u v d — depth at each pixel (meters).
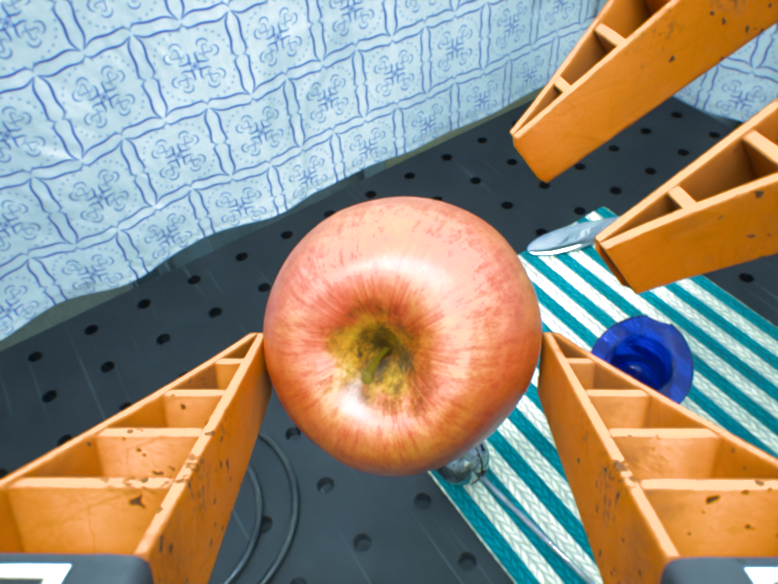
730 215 0.106
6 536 0.096
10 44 0.435
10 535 0.097
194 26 0.501
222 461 0.113
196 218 0.626
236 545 0.437
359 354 0.132
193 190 0.604
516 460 0.460
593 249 0.592
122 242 0.580
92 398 0.526
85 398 0.526
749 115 0.700
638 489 0.092
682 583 0.076
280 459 0.473
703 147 0.684
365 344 0.132
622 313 0.540
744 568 0.077
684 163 0.669
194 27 0.501
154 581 0.082
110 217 0.558
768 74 0.660
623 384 0.126
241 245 0.634
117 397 0.525
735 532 0.096
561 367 0.131
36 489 0.095
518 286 0.132
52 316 1.729
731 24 0.139
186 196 0.604
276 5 0.529
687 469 0.109
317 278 0.125
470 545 0.426
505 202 0.650
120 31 0.481
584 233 0.591
